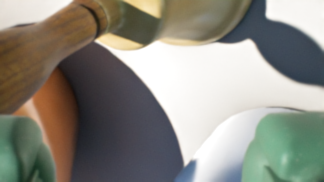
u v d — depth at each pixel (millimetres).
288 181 106
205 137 317
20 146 104
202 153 268
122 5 226
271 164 109
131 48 242
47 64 188
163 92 316
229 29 274
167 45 301
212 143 273
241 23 275
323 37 259
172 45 300
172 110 319
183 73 304
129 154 350
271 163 109
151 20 230
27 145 105
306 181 105
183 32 265
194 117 314
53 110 301
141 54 312
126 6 226
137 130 338
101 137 355
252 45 278
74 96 342
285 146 106
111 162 360
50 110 297
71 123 324
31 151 106
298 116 112
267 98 287
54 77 326
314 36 261
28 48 181
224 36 283
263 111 281
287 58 272
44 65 186
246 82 289
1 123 107
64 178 297
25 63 177
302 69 271
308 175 106
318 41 261
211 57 292
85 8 213
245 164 115
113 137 350
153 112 326
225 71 292
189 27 261
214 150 262
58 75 333
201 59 295
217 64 292
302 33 263
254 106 293
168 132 328
